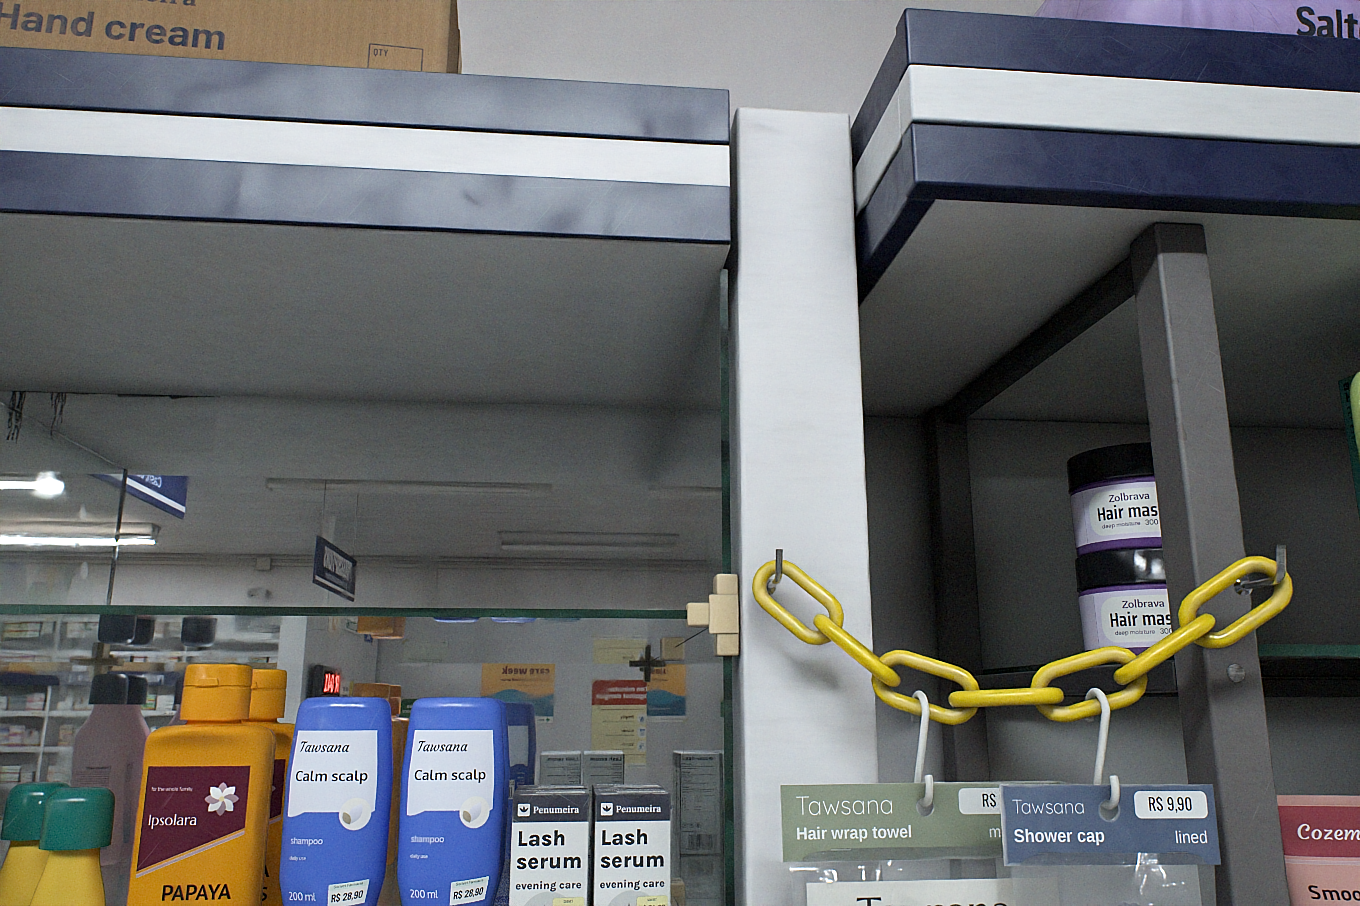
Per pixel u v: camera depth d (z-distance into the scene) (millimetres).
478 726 591
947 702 893
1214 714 525
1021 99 559
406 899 570
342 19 708
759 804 562
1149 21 638
